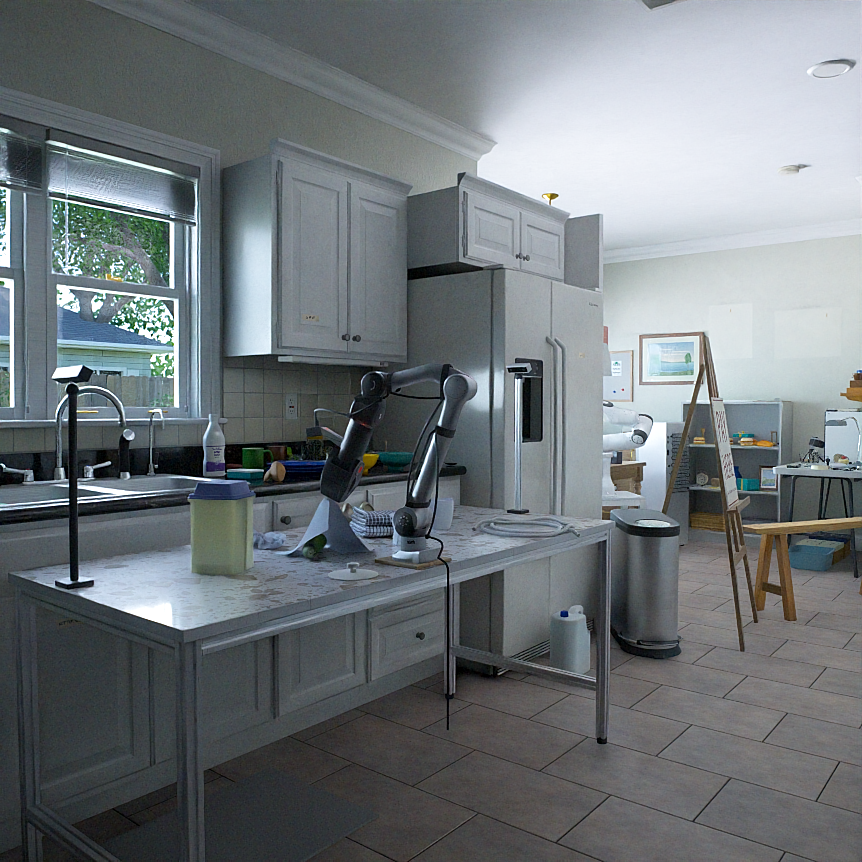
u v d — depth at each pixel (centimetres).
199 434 305.7
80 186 266.7
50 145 267.3
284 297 297.1
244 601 156.0
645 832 211.2
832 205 579.9
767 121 410.2
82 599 158.3
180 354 305.8
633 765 251.7
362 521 233.8
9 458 247.9
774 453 667.6
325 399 358.0
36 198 259.8
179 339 305.3
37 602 173.6
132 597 158.4
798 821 215.6
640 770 248.1
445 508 246.3
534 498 343.8
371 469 315.4
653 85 365.9
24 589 177.7
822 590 492.6
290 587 168.4
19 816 193.4
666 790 234.8
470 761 255.0
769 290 671.1
